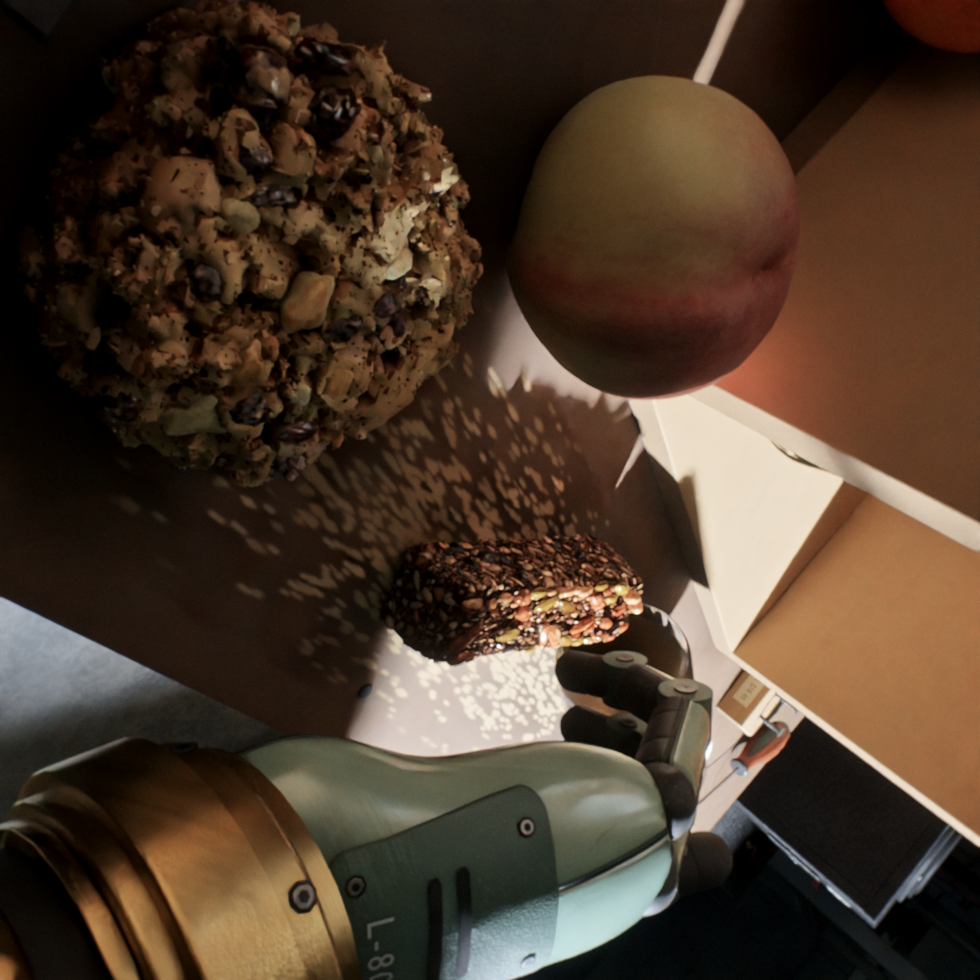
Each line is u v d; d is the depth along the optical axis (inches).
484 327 10.19
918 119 11.63
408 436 10.28
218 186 5.65
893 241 10.74
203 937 3.72
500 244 9.66
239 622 9.97
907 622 20.43
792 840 39.84
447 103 8.22
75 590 8.23
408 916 5.05
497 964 5.49
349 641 11.60
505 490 12.24
